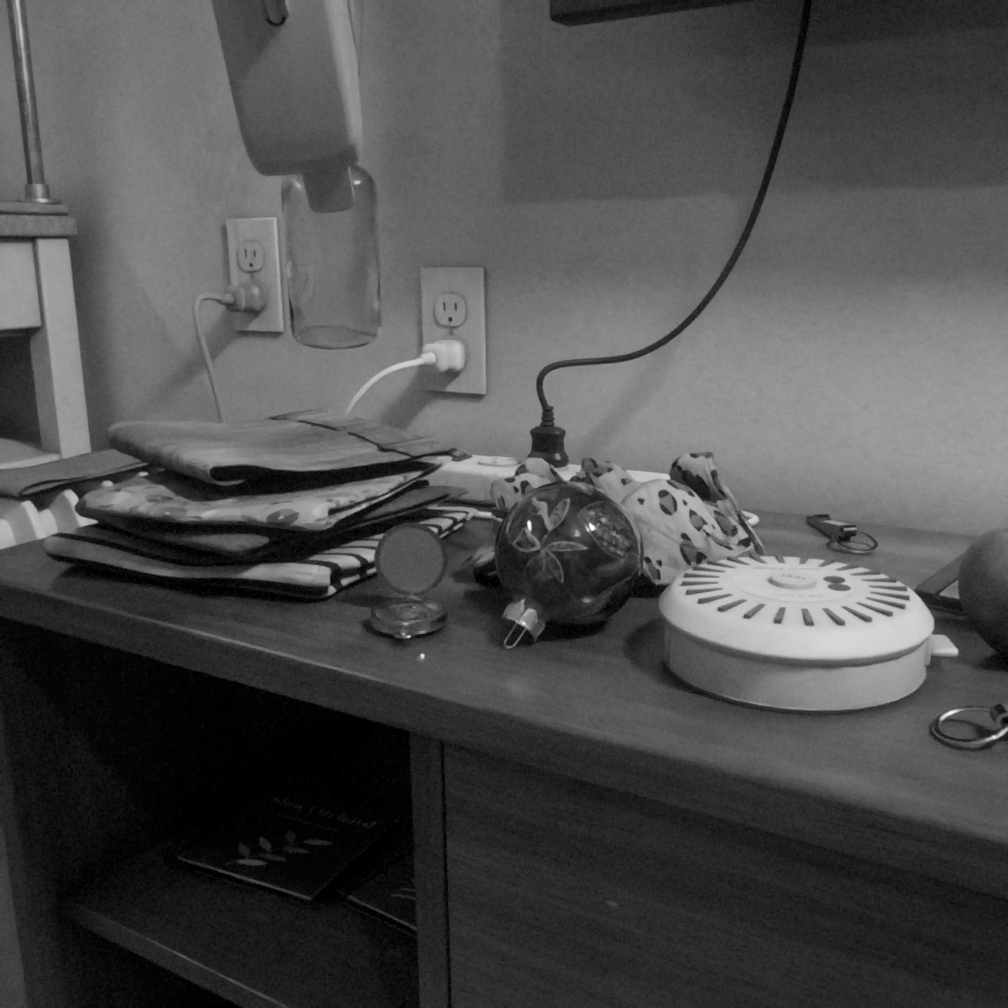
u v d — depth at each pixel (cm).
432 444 72.8
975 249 72.8
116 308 121.8
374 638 56.2
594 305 89.2
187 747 88.0
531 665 52.3
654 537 61.7
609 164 85.9
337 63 30.5
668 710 47.0
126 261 119.2
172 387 119.5
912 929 40.4
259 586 62.3
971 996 39.7
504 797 50.0
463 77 91.4
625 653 53.7
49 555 68.5
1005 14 69.0
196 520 61.3
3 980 92.1
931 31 71.5
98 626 62.4
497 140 90.9
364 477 70.9
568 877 48.9
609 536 53.4
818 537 74.7
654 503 62.7
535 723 46.6
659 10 70.8
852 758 42.3
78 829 79.6
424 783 52.8
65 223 117.3
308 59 30.3
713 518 64.8
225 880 80.3
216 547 60.9
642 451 89.7
